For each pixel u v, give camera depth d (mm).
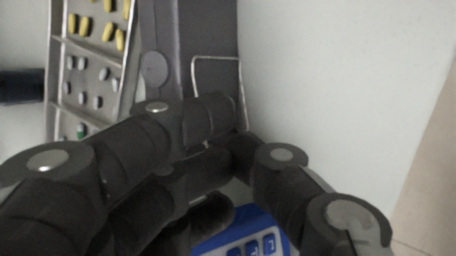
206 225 115
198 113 94
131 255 81
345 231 74
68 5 237
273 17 166
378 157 154
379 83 148
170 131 87
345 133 159
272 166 101
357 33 148
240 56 180
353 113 156
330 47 155
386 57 144
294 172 97
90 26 230
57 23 239
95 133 75
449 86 749
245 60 179
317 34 157
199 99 98
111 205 84
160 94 137
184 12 130
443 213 805
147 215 86
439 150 782
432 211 815
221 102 100
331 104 160
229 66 170
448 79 748
